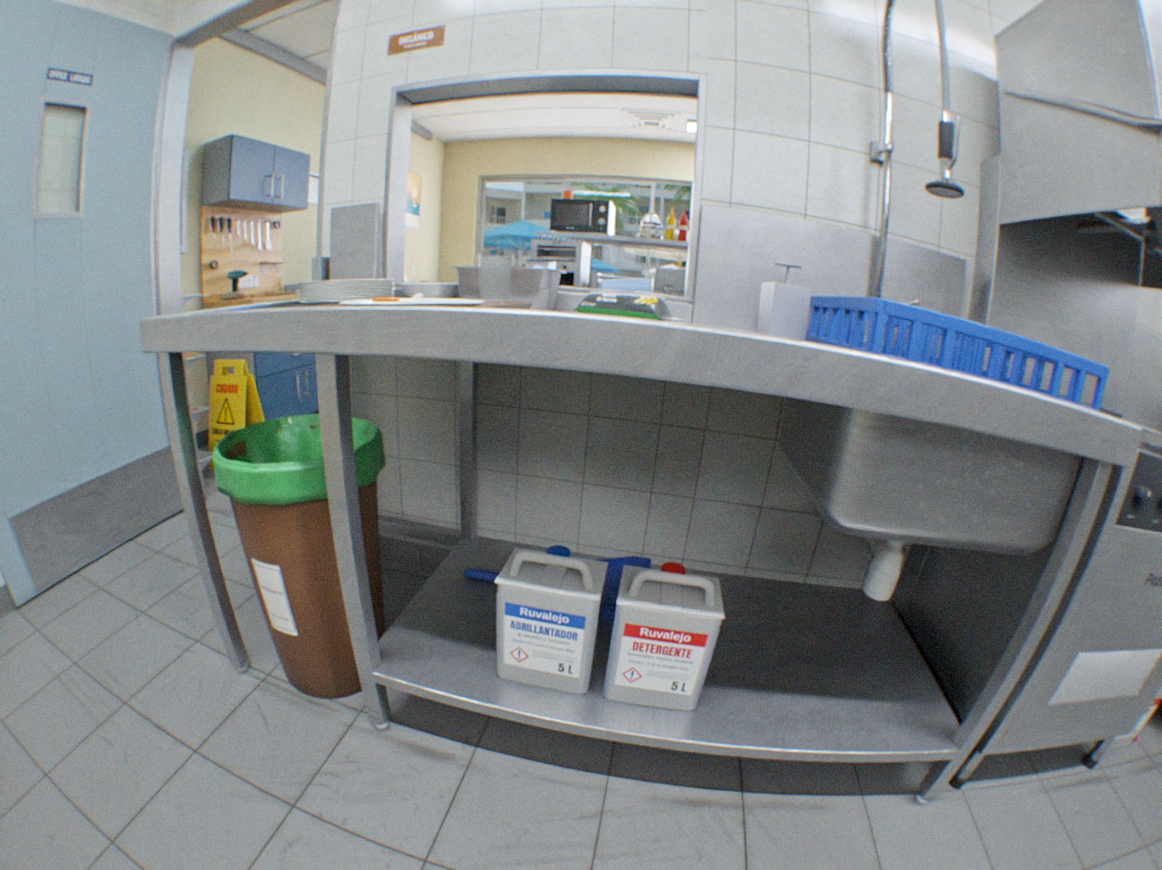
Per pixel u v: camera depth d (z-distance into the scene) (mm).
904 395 510
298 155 2615
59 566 1222
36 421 1099
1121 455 429
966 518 606
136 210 1327
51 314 1087
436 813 816
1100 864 424
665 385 1277
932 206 938
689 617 798
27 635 954
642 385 1291
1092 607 555
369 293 1103
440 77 1103
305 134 2934
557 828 807
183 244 2118
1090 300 786
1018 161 689
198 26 1122
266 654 1167
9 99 642
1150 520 473
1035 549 598
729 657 1024
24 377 1026
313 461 838
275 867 634
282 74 2488
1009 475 565
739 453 1292
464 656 998
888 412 523
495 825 805
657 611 807
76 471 1291
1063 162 539
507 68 1064
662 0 912
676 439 1319
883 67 791
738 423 1265
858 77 869
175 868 560
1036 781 713
